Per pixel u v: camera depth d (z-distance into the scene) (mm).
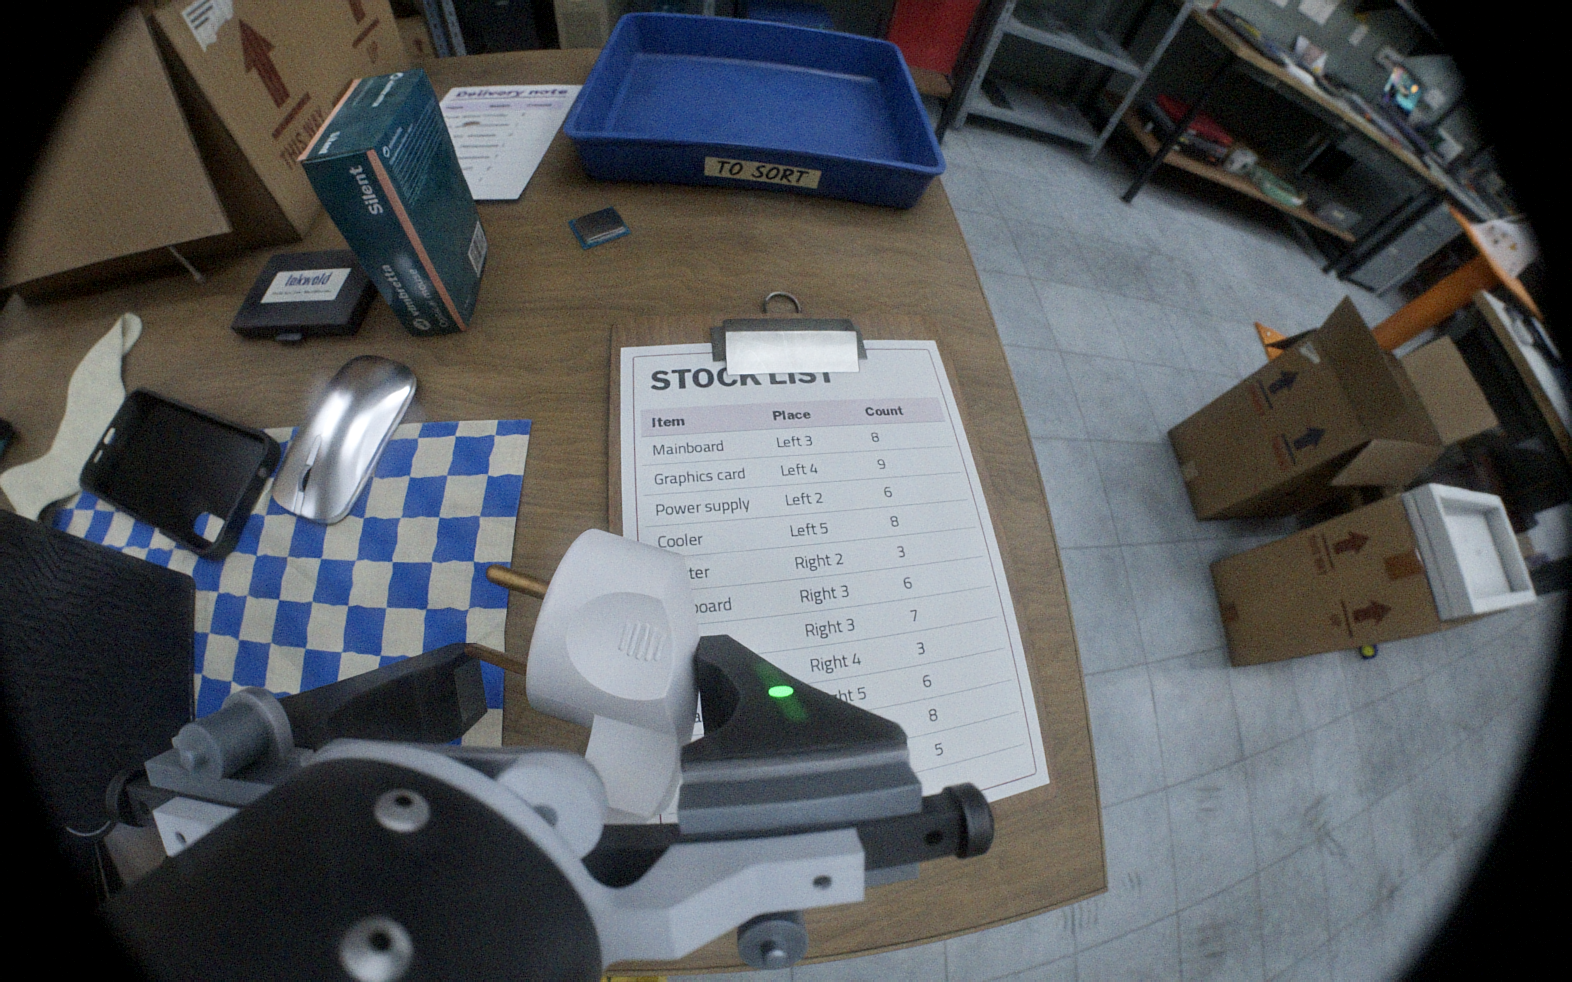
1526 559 1090
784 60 473
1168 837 883
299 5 250
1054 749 247
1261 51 1135
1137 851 867
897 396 317
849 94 470
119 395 246
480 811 52
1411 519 662
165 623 185
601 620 136
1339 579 803
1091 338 1428
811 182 373
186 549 220
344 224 207
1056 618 277
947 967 755
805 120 436
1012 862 221
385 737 113
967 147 1778
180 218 228
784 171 363
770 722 98
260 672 206
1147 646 1058
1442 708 1088
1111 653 1041
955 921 207
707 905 60
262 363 275
